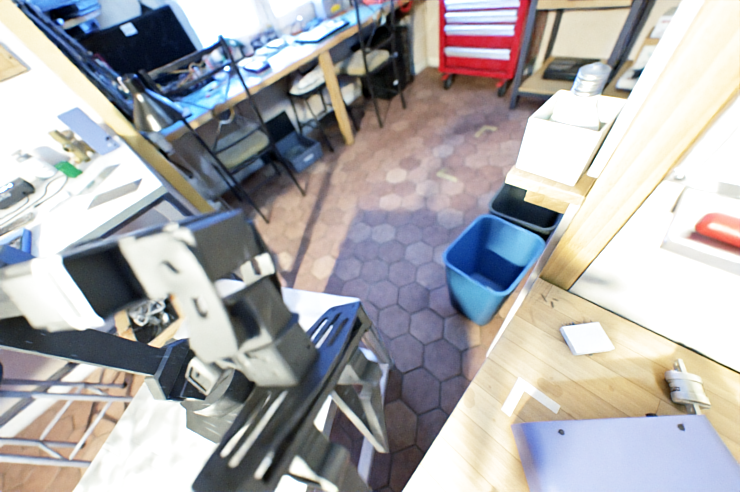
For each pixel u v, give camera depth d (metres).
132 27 1.428
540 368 0.362
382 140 2.237
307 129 2.591
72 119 0.905
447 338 1.168
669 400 0.315
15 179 0.922
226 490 0.121
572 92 0.278
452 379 1.069
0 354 1.174
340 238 1.667
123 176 0.850
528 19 1.650
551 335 0.384
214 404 0.485
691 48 0.182
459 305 1.156
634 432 0.265
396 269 1.440
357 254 1.561
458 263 1.113
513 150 1.807
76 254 0.136
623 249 0.313
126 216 0.735
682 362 0.318
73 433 1.282
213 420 0.532
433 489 0.314
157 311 1.234
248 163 1.652
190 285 0.138
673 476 0.242
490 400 0.353
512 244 1.032
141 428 0.563
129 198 0.751
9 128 0.925
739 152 0.192
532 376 0.359
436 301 1.282
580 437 0.271
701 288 0.284
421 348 1.167
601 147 0.292
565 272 0.399
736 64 0.174
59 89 0.965
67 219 0.757
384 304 1.331
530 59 2.154
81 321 0.140
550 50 2.088
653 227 0.275
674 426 0.261
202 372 0.198
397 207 1.722
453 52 2.225
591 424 0.275
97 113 1.050
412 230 1.579
